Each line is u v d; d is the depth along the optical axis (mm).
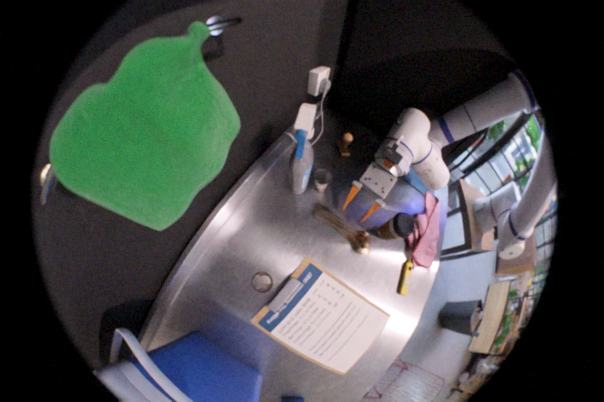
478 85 148
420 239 368
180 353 161
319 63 380
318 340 291
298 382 234
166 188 129
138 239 184
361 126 580
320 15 206
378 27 238
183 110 98
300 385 229
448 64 188
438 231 386
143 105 64
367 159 509
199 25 58
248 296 336
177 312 294
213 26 72
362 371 242
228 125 171
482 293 907
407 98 405
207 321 297
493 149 802
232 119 173
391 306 324
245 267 364
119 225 139
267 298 337
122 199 87
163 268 274
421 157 321
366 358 262
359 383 220
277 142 443
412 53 251
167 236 257
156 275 255
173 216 160
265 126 377
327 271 365
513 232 154
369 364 251
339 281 355
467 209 444
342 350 276
